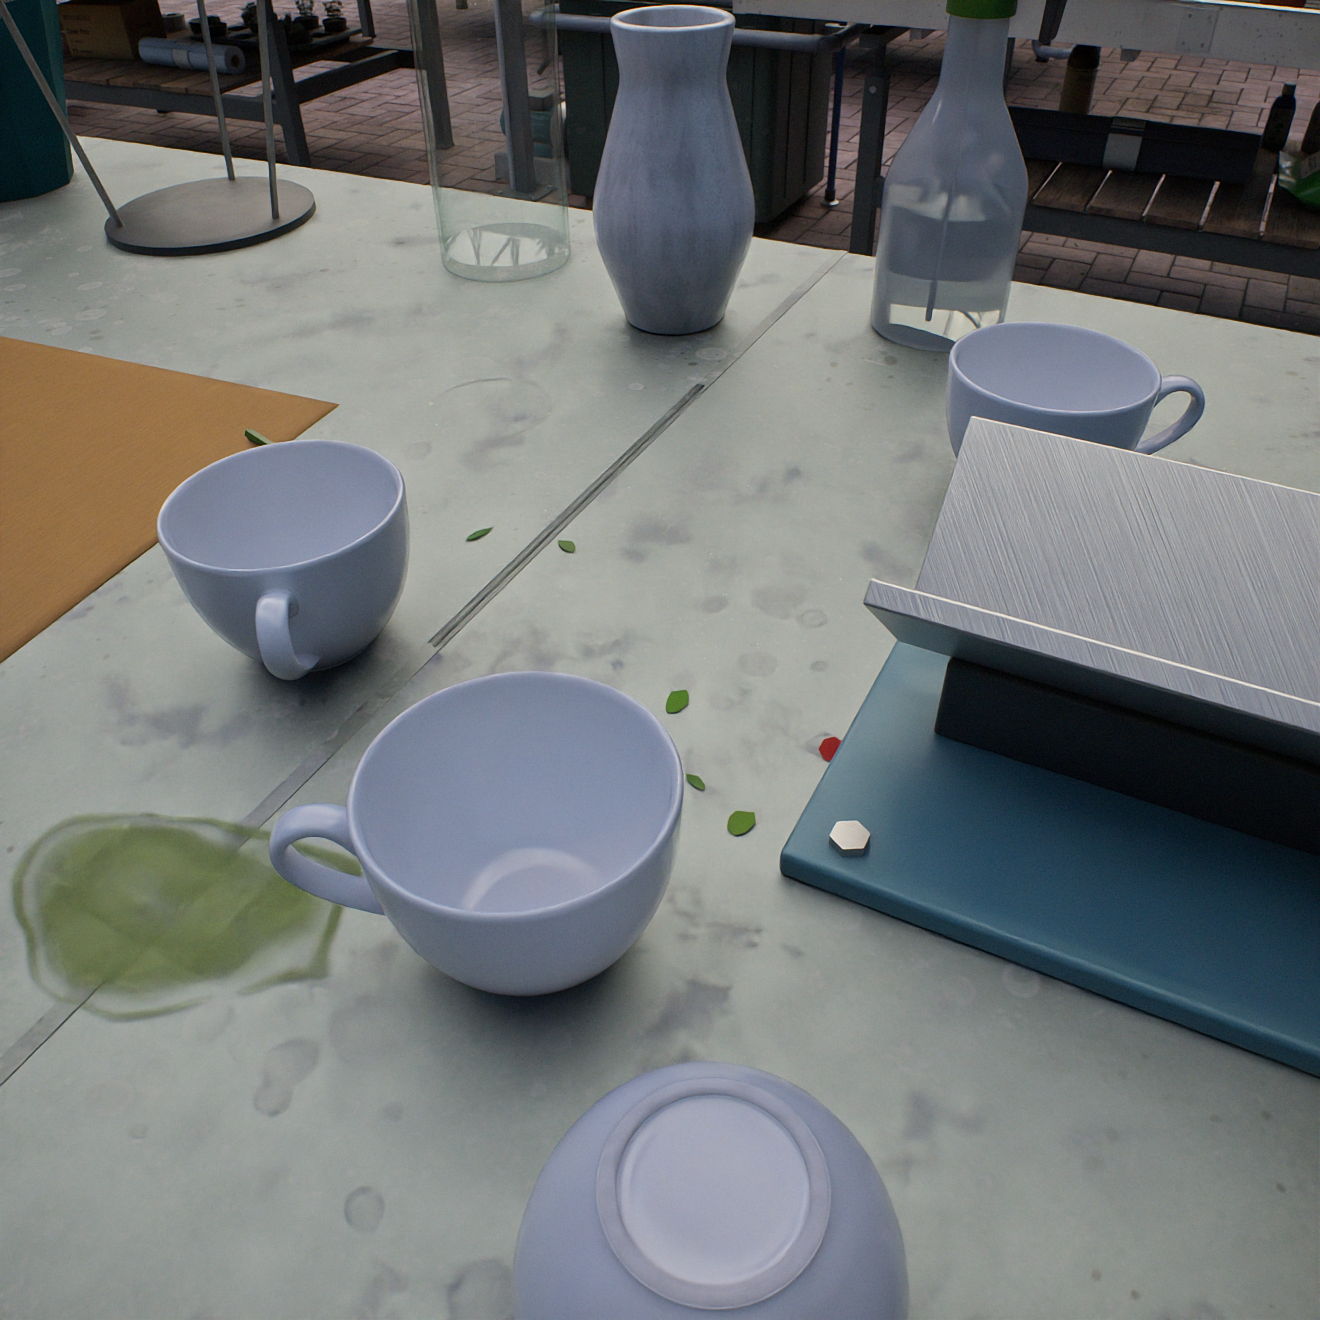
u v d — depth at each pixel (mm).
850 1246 227
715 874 382
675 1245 223
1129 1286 277
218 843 396
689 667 464
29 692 460
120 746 434
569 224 872
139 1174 304
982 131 612
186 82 3563
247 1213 296
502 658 471
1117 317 724
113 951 360
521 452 602
